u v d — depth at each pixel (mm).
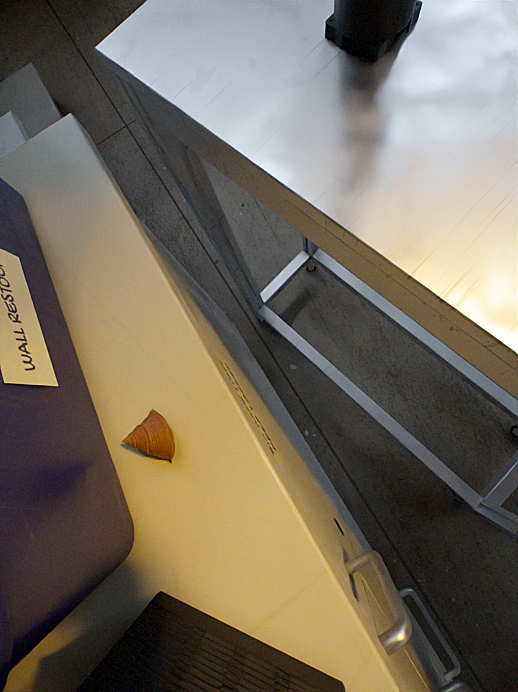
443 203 206
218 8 282
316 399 1047
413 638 531
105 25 1661
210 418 223
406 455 967
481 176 206
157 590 203
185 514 211
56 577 141
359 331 1078
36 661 204
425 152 217
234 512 207
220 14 280
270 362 1101
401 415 995
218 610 195
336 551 357
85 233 279
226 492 210
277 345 1111
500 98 217
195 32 280
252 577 196
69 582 146
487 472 923
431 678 453
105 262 269
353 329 1082
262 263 1195
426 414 985
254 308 971
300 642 184
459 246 198
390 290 234
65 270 273
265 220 1236
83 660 200
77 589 151
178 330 243
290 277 1022
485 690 812
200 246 1255
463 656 835
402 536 919
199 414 225
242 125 247
